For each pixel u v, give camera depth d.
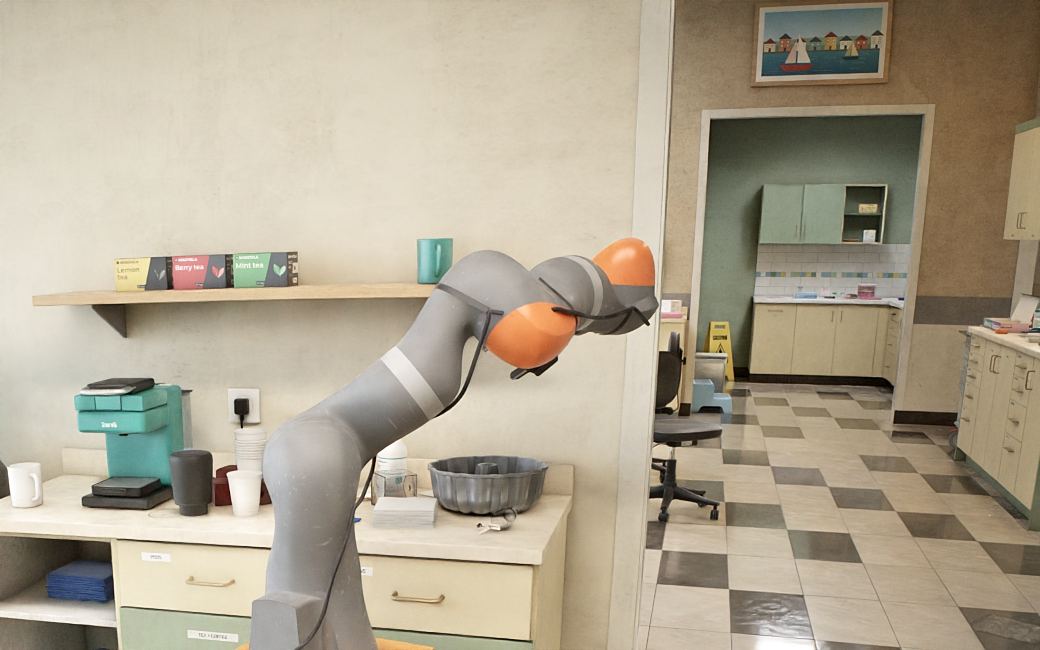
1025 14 7.766
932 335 8.711
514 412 2.627
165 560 2.497
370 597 2.350
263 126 2.620
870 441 8.266
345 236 2.636
